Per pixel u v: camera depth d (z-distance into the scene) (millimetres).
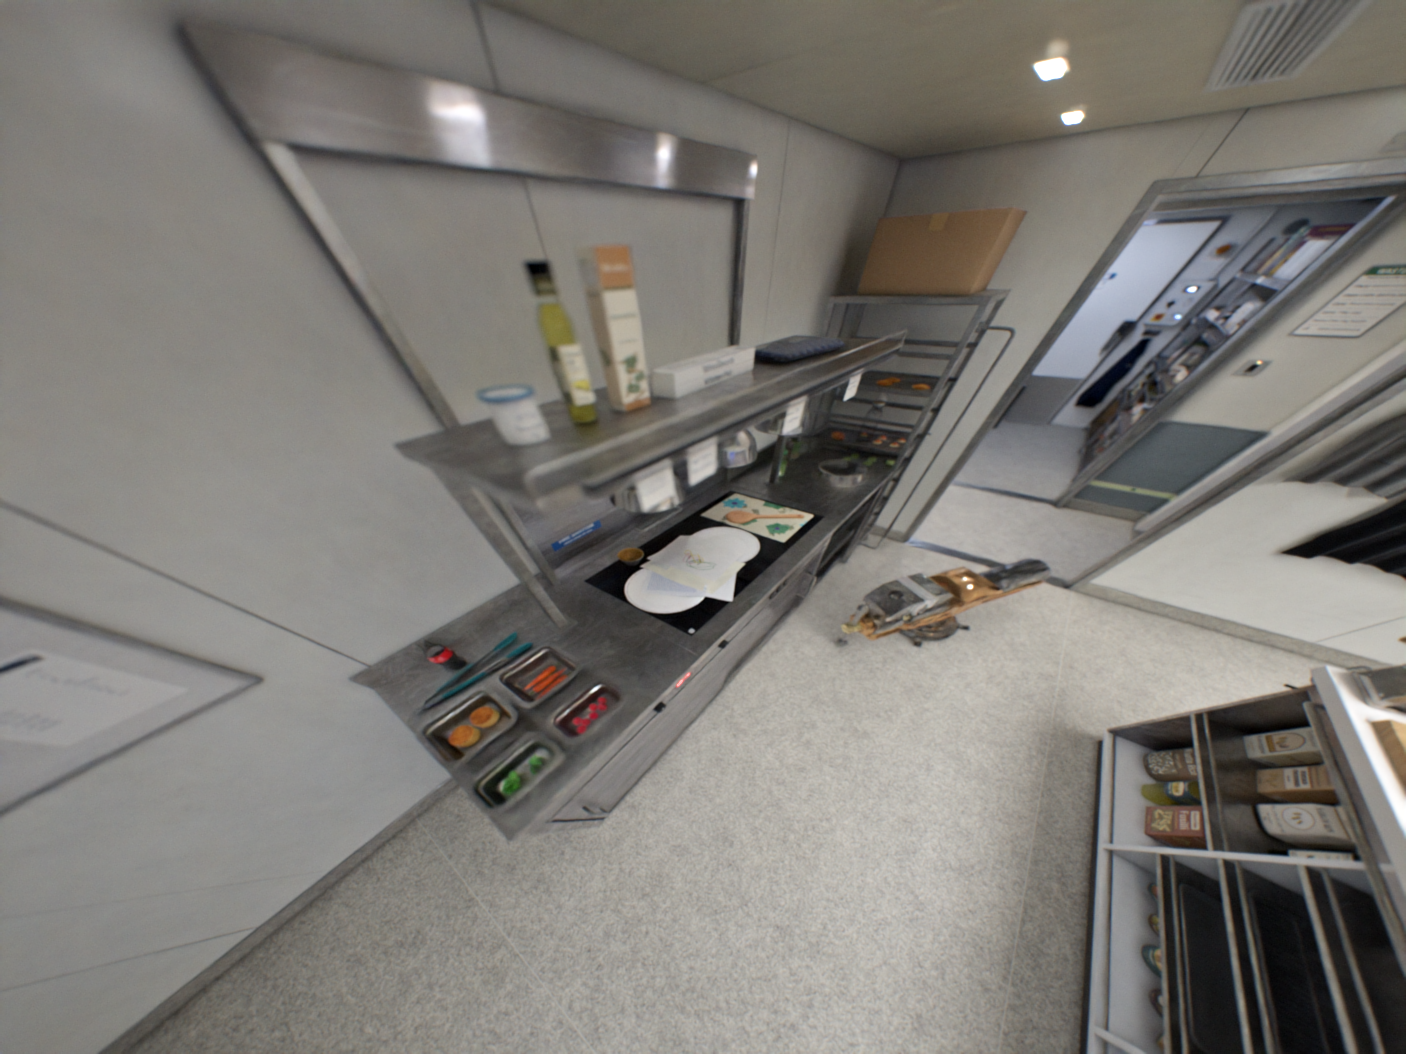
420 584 892
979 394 1789
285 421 571
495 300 688
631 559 1301
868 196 1375
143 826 735
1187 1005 844
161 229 416
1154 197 1172
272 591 679
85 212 381
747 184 907
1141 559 1918
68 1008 824
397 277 576
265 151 422
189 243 433
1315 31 624
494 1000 1053
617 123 642
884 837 1318
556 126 585
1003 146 1257
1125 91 861
